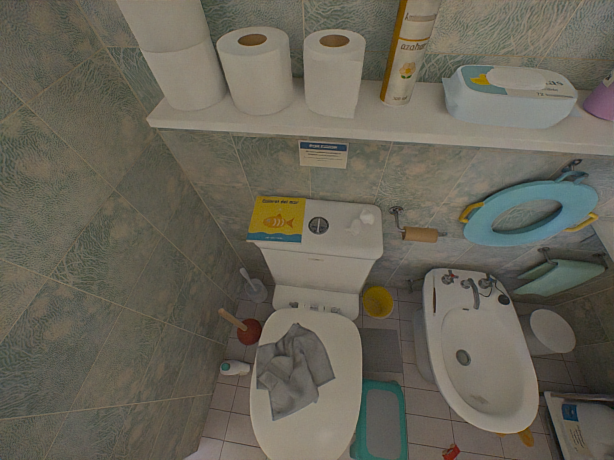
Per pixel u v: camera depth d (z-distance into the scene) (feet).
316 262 2.554
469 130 1.239
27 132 1.234
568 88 1.160
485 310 3.178
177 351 2.724
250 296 4.237
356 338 2.867
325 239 2.316
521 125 1.227
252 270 4.839
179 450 2.925
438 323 3.084
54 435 1.482
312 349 2.771
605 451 2.756
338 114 1.322
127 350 2.012
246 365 3.770
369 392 3.301
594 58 1.298
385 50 1.409
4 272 1.191
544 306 4.343
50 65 1.303
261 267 4.632
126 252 1.922
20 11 1.156
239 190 2.713
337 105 1.287
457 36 1.307
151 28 1.072
